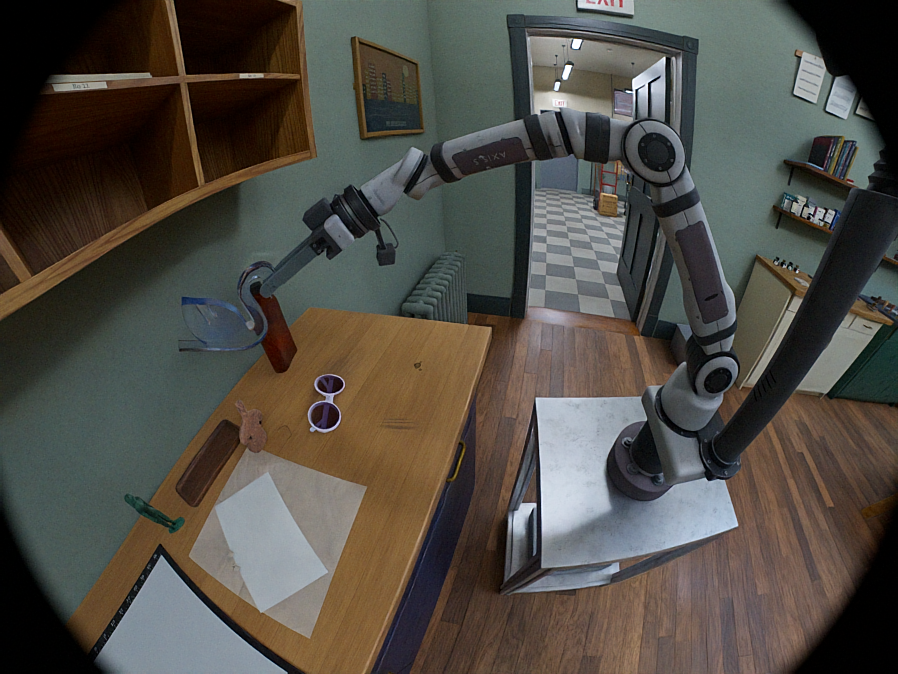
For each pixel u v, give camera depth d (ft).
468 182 5.886
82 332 0.756
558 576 2.613
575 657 1.931
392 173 1.055
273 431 1.660
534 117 0.785
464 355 2.139
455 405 1.794
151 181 0.889
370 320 2.561
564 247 11.295
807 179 2.567
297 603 0.848
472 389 1.894
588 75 14.230
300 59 1.041
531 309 7.839
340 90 2.421
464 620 2.594
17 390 0.411
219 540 1.023
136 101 0.464
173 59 0.462
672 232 0.803
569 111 0.719
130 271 1.032
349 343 2.329
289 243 2.479
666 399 1.238
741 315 4.976
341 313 2.689
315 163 2.508
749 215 3.836
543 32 3.362
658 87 3.773
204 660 0.482
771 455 3.283
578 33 3.103
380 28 2.512
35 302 0.485
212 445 1.510
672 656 1.528
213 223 1.611
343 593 0.927
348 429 1.682
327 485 1.383
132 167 0.827
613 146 0.725
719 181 3.804
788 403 4.039
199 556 0.912
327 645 0.705
